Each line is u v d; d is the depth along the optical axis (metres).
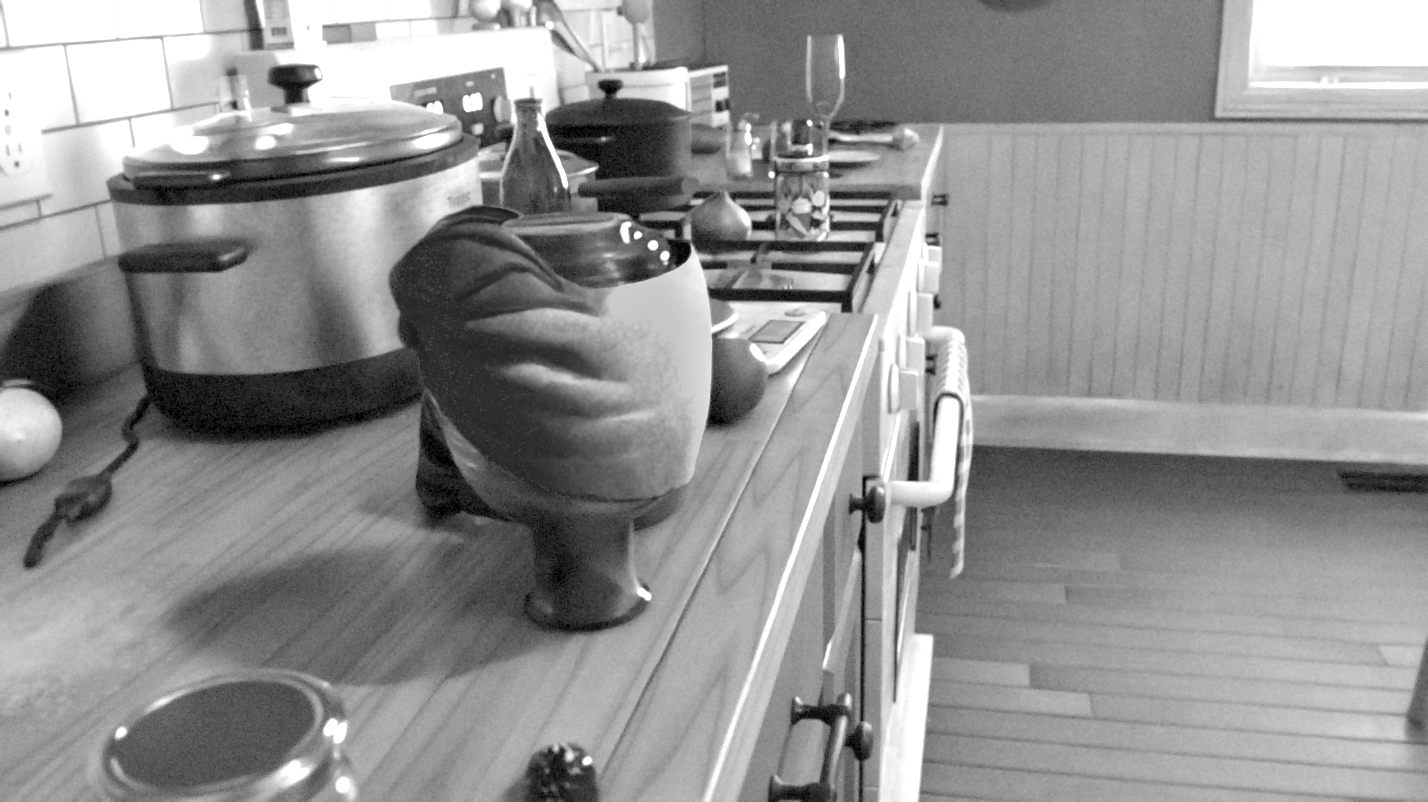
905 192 1.782
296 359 0.781
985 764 1.908
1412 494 2.827
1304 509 2.778
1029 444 3.227
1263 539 2.636
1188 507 2.816
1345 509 2.768
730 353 0.776
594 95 1.906
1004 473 3.060
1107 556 2.591
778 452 0.748
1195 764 1.881
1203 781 1.839
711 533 0.639
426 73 1.412
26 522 0.683
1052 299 3.112
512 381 0.464
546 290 0.463
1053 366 3.168
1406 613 2.296
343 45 1.241
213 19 1.120
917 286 1.632
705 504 0.676
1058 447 3.211
